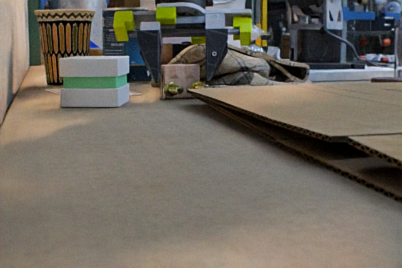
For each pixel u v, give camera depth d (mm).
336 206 229
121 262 172
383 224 205
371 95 496
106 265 170
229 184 265
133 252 180
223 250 182
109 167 300
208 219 214
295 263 171
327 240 190
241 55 702
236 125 443
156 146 358
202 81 694
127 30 665
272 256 177
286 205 231
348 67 912
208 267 168
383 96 488
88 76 553
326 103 437
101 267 168
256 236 195
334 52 957
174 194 248
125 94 591
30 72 1160
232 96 494
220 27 640
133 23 665
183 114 507
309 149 327
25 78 983
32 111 532
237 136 393
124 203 234
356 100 455
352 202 234
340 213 219
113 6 2410
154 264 171
